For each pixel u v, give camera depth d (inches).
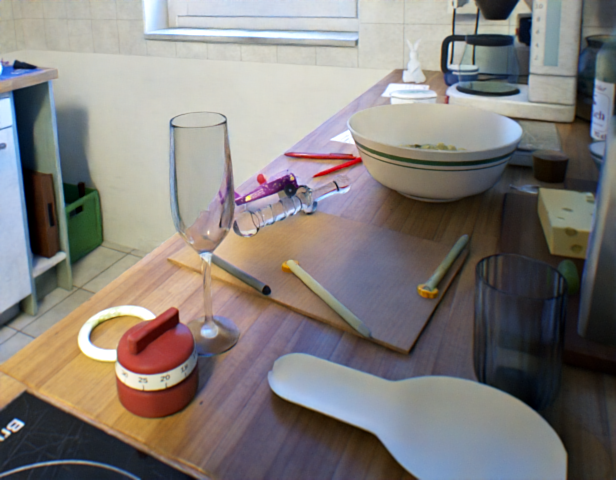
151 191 95.93
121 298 23.79
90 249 99.50
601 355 18.21
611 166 18.02
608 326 18.54
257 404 17.74
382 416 16.58
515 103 45.91
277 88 79.81
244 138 84.22
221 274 24.92
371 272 24.50
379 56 71.39
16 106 86.57
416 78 60.73
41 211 83.97
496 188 32.99
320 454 15.84
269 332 21.15
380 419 16.49
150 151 94.42
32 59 105.60
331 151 40.67
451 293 23.01
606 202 18.20
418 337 20.39
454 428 16.10
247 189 34.57
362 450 15.90
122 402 17.75
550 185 33.05
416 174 29.51
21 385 19.06
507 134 32.63
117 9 92.60
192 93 87.73
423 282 23.56
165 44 88.76
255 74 81.27
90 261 96.72
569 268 21.87
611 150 18.01
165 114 91.31
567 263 22.20
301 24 82.99
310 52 76.20
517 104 45.82
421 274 24.16
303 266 25.24
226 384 18.64
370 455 15.72
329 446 16.08
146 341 17.77
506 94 47.81
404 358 19.44
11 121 75.78
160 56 89.71
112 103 96.98
